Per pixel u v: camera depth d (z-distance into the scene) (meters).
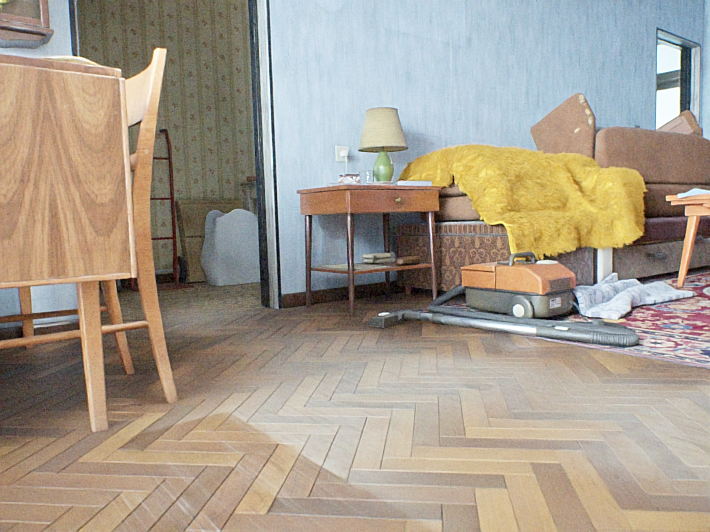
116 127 1.105
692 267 3.665
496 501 0.851
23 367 1.759
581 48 4.289
